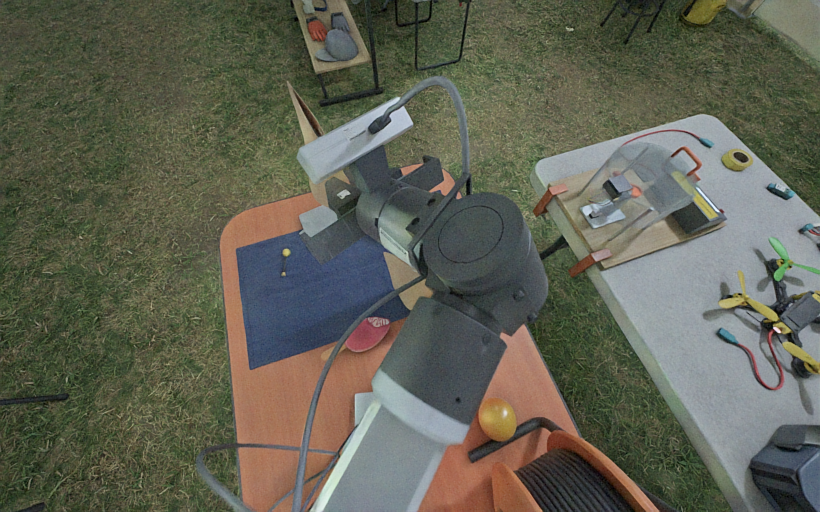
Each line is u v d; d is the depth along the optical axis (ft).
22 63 6.828
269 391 1.891
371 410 0.507
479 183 5.530
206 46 7.036
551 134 6.035
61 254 4.901
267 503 1.661
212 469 3.725
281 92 6.487
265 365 1.954
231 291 2.156
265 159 5.732
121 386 4.103
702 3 7.131
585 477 1.155
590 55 7.059
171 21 7.447
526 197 5.409
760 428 1.823
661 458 3.799
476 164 5.711
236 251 2.281
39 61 6.859
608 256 2.200
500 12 7.750
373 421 0.493
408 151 5.833
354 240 0.890
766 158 5.812
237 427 1.810
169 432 3.885
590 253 2.215
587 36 7.357
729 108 6.366
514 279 0.503
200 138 5.938
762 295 2.167
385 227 0.739
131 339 4.358
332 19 6.304
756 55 7.094
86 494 3.616
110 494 3.618
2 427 3.897
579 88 6.593
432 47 7.148
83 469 3.704
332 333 2.034
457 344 0.481
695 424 1.839
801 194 5.471
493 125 6.126
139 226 5.121
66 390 4.079
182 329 4.390
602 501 1.064
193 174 5.577
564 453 1.315
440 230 0.571
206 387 4.104
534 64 6.915
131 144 5.865
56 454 3.780
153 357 4.259
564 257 4.930
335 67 5.768
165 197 5.365
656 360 1.984
